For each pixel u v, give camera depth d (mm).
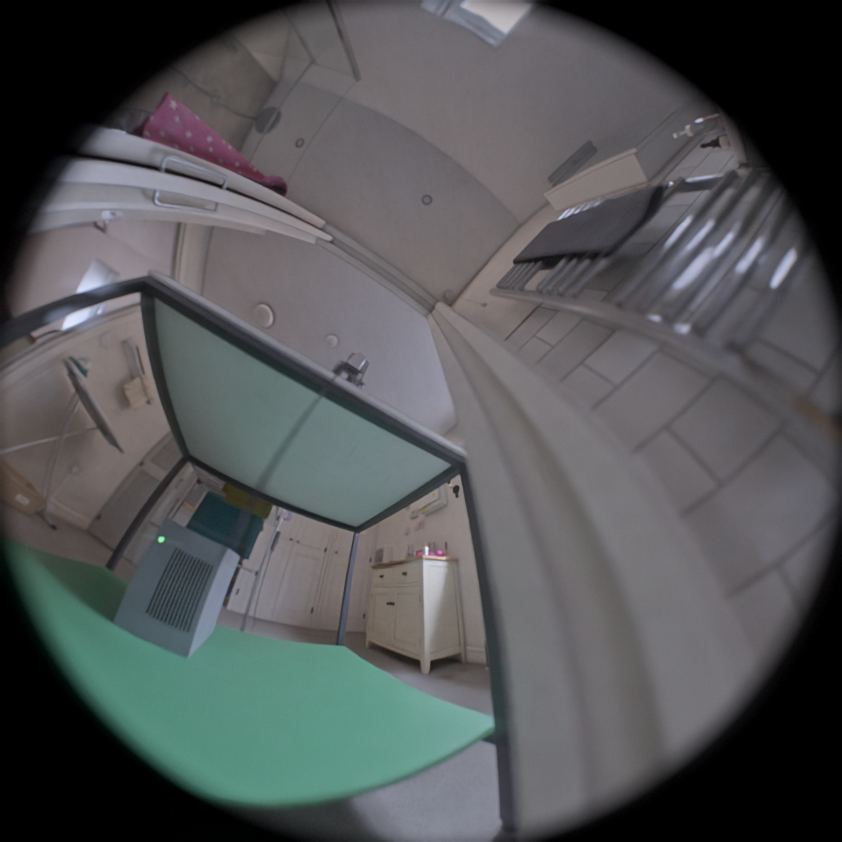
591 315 232
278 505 839
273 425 504
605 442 127
